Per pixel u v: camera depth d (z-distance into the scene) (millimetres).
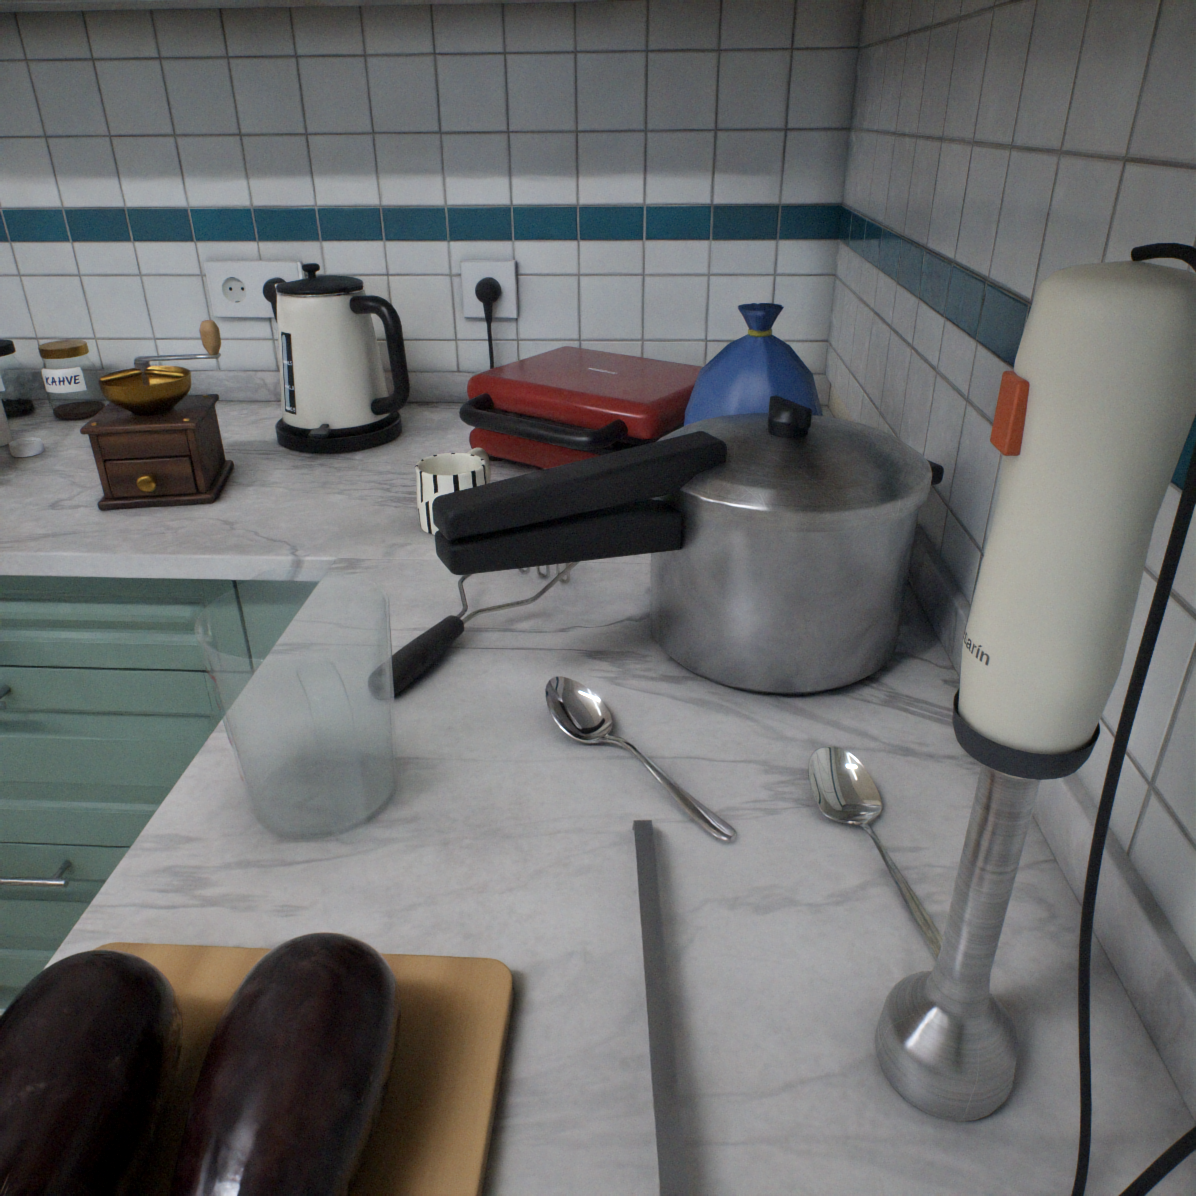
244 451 1339
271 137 1393
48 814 1266
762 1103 455
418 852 612
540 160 1384
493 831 629
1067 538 318
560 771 685
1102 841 356
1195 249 279
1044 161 665
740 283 1446
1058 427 305
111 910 570
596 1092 461
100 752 1213
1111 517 310
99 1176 360
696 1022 496
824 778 660
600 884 585
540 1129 445
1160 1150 433
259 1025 387
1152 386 288
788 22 1286
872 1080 466
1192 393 293
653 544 731
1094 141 590
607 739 699
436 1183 407
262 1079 370
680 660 793
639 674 801
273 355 1543
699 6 1284
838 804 647
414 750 709
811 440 752
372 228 1442
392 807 652
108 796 1253
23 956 1401
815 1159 431
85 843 1286
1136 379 288
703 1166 429
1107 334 286
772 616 726
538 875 592
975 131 810
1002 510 338
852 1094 459
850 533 697
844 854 606
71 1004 396
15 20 1344
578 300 1472
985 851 399
